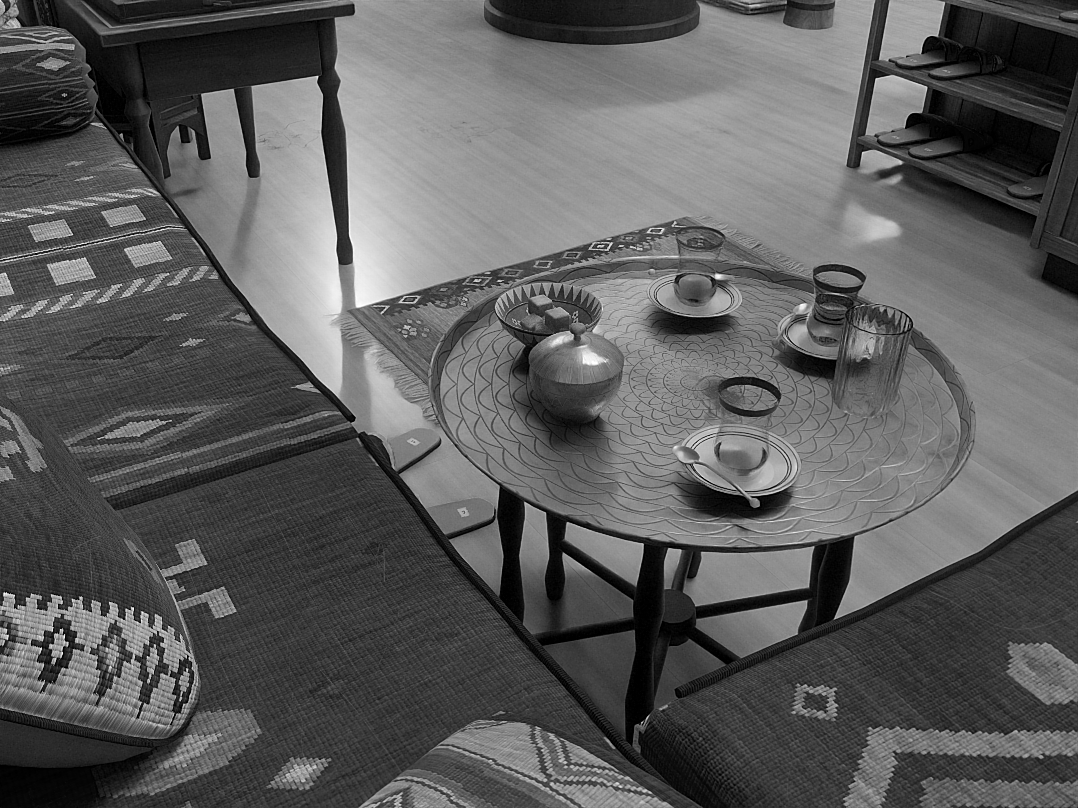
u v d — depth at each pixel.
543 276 1.316
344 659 0.807
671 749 0.748
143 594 0.709
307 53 2.084
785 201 2.704
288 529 0.929
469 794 0.545
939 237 2.535
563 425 1.066
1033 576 0.908
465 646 0.816
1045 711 0.787
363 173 2.821
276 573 0.885
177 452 1.001
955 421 1.082
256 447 1.020
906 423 1.078
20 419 0.799
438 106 3.297
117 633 0.674
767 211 2.648
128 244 1.397
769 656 0.813
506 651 0.812
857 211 2.658
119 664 0.671
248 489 0.965
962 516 1.657
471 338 1.209
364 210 2.617
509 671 0.791
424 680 0.786
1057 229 2.236
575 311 1.215
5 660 0.600
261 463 1.025
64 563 0.661
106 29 1.862
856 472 1.008
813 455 1.029
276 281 2.291
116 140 1.719
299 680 0.789
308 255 2.401
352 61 3.698
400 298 2.220
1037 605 0.880
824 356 1.145
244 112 2.686
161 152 2.733
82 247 1.385
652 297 1.256
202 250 1.400
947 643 0.841
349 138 3.046
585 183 2.784
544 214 2.612
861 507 0.963
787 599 1.350
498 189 2.741
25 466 0.740
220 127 3.110
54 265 1.347
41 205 1.482
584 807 0.533
